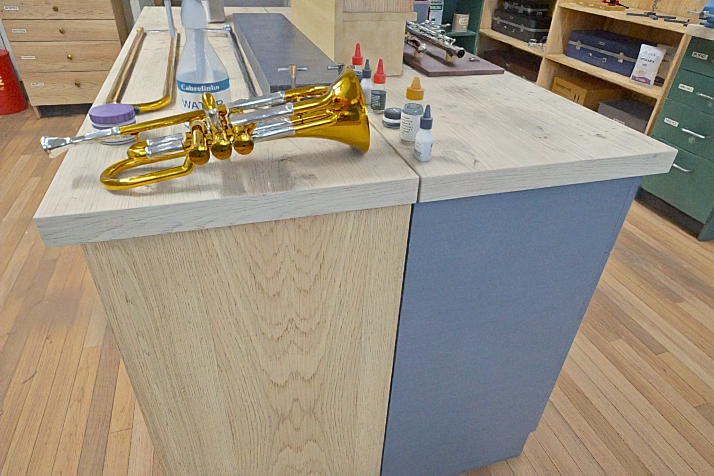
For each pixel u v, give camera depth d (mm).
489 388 976
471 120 806
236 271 617
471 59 1142
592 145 730
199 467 822
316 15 1044
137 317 609
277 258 626
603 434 1266
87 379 1343
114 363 1396
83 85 3024
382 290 720
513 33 3734
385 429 950
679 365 1488
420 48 1121
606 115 2927
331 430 884
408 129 683
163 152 537
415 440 1000
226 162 619
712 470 1191
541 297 857
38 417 1234
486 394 985
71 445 1172
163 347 650
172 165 604
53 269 1757
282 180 581
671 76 2391
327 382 802
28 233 1950
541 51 3332
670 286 1836
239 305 650
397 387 873
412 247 690
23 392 1297
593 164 690
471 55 1203
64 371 1364
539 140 739
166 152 538
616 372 1452
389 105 857
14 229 1970
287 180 582
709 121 1996
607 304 1727
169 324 631
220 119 559
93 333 1494
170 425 740
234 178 580
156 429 735
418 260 709
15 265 1767
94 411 1257
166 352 656
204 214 541
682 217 2247
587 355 1507
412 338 807
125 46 1169
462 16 3634
